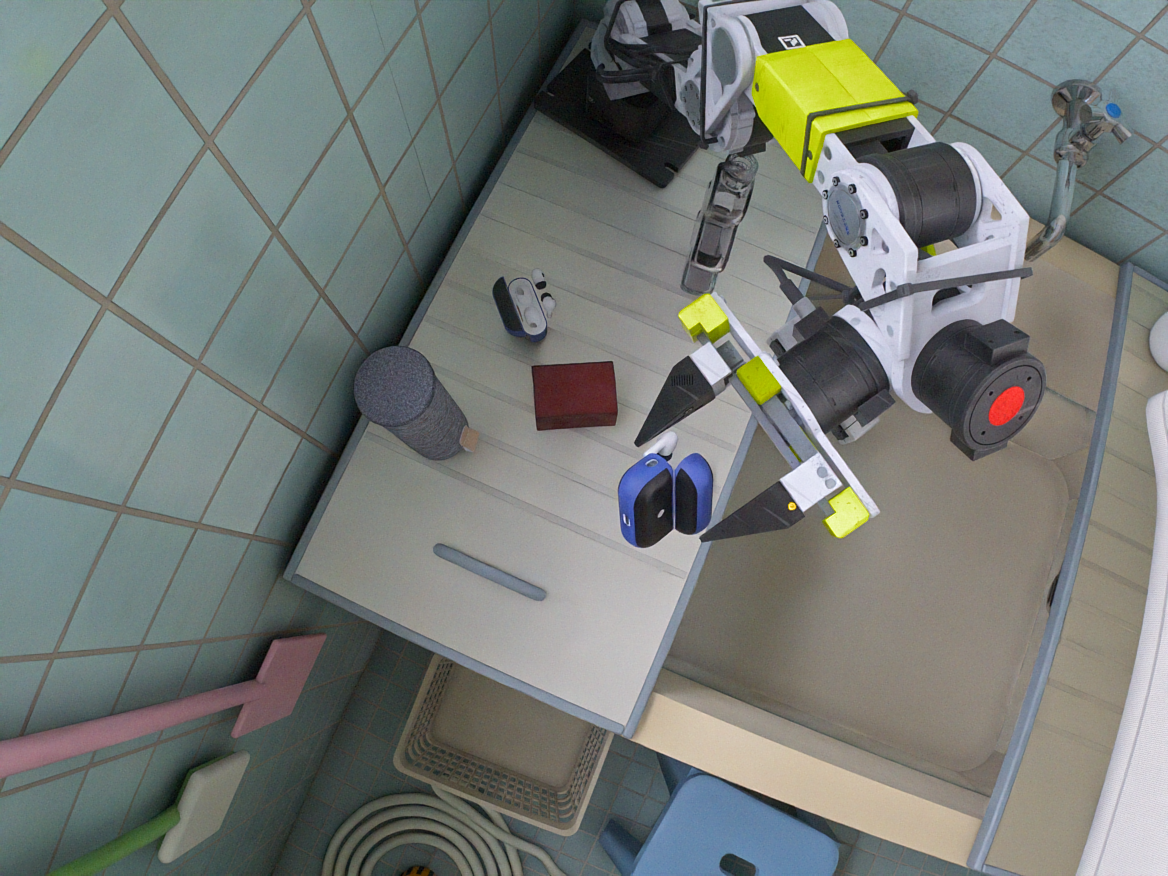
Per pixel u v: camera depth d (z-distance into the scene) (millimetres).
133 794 535
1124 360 723
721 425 693
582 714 626
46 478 325
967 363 336
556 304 717
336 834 1149
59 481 336
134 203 312
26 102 230
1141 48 522
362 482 671
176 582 494
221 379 453
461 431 632
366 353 676
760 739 641
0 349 268
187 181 342
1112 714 634
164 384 395
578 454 683
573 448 684
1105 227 740
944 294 377
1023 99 645
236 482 529
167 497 443
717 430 692
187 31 292
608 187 750
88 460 353
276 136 398
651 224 741
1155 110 569
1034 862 600
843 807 627
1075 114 593
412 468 676
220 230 387
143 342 362
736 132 484
